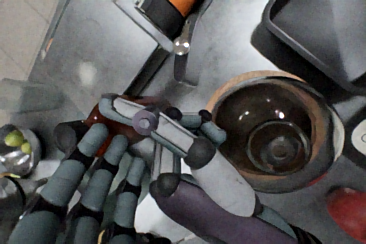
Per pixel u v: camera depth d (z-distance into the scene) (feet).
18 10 5.382
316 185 0.925
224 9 0.947
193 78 0.921
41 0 5.031
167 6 0.831
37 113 1.570
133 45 0.914
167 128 0.342
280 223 0.366
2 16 5.646
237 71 0.971
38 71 1.488
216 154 0.349
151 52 0.887
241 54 0.952
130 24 0.902
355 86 0.702
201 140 0.348
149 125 0.333
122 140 0.427
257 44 0.919
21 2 5.292
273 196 1.004
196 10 0.986
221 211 0.338
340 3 0.788
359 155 0.847
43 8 5.052
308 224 0.966
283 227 0.363
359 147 0.761
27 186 0.847
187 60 0.748
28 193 0.837
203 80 1.041
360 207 0.730
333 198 0.825
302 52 0.742
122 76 0.963
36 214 0.235
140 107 0.352
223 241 0.354
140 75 1.000
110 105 0.340
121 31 0.925
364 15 0.768
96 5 0.952
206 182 0.336
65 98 1.432
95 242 0.268
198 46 0.839
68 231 0.269
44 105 1.526
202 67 1.031
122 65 0.953
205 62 1.021
